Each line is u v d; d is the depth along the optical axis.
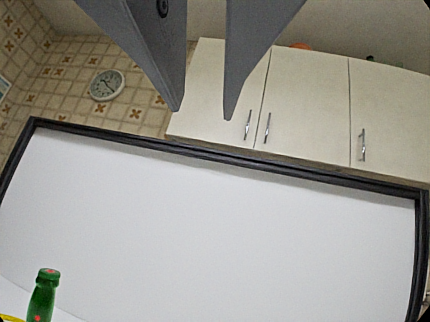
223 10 1.522
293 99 1.157
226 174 0.666
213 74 1.260
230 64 0.067
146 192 0.668
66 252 0.620
